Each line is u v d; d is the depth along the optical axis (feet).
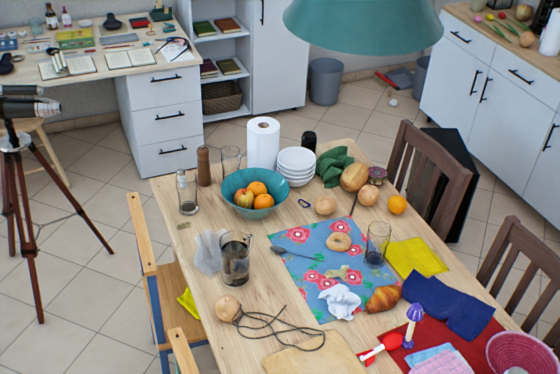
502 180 11.677
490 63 10.733
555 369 5.130
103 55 10.102
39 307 8.422
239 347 5.424
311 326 5.641
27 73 9.503
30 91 7.101
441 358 5.307
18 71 9.547
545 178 10.076
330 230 6.718
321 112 13.546
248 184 7.085
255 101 12.772
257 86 12.549
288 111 13.536
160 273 7.441
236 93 13.114
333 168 7.351
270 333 5.560
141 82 10.030
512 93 10.372
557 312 9.025
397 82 14.799
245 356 5.348
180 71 10.185
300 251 6.431
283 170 7.081
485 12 11.441
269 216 6.896
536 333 8.693
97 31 10.879
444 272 6.263
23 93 7.112
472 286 6.116
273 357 5.265
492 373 5.284
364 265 6.291
